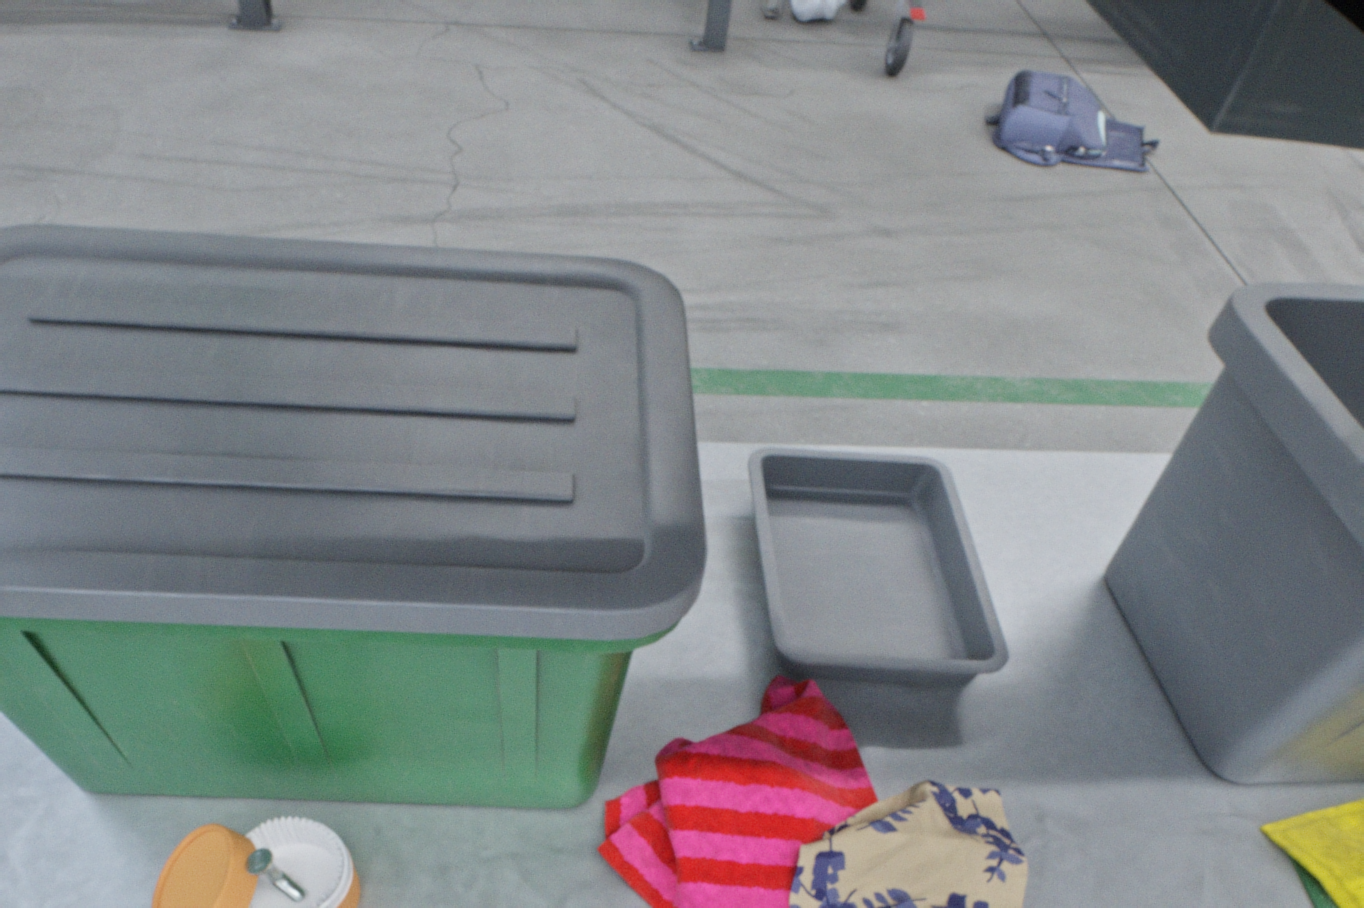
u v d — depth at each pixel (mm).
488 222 1608
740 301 1517
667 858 656
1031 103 1827
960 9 2298
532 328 567
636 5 2185
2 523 458
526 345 560
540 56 1996
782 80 1998
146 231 599
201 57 1903
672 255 1583
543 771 626
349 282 591
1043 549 864
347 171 1677
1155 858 688
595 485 497
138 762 621
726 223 1652
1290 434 599
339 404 518
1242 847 697
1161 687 780
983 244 1663
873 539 851
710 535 847
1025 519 886
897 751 727
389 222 1590
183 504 472
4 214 1536
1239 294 652
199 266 591
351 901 615
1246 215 1785
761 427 1339
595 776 651
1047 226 1713
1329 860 680
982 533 871
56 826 650
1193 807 715
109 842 646
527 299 591
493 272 599
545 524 479
